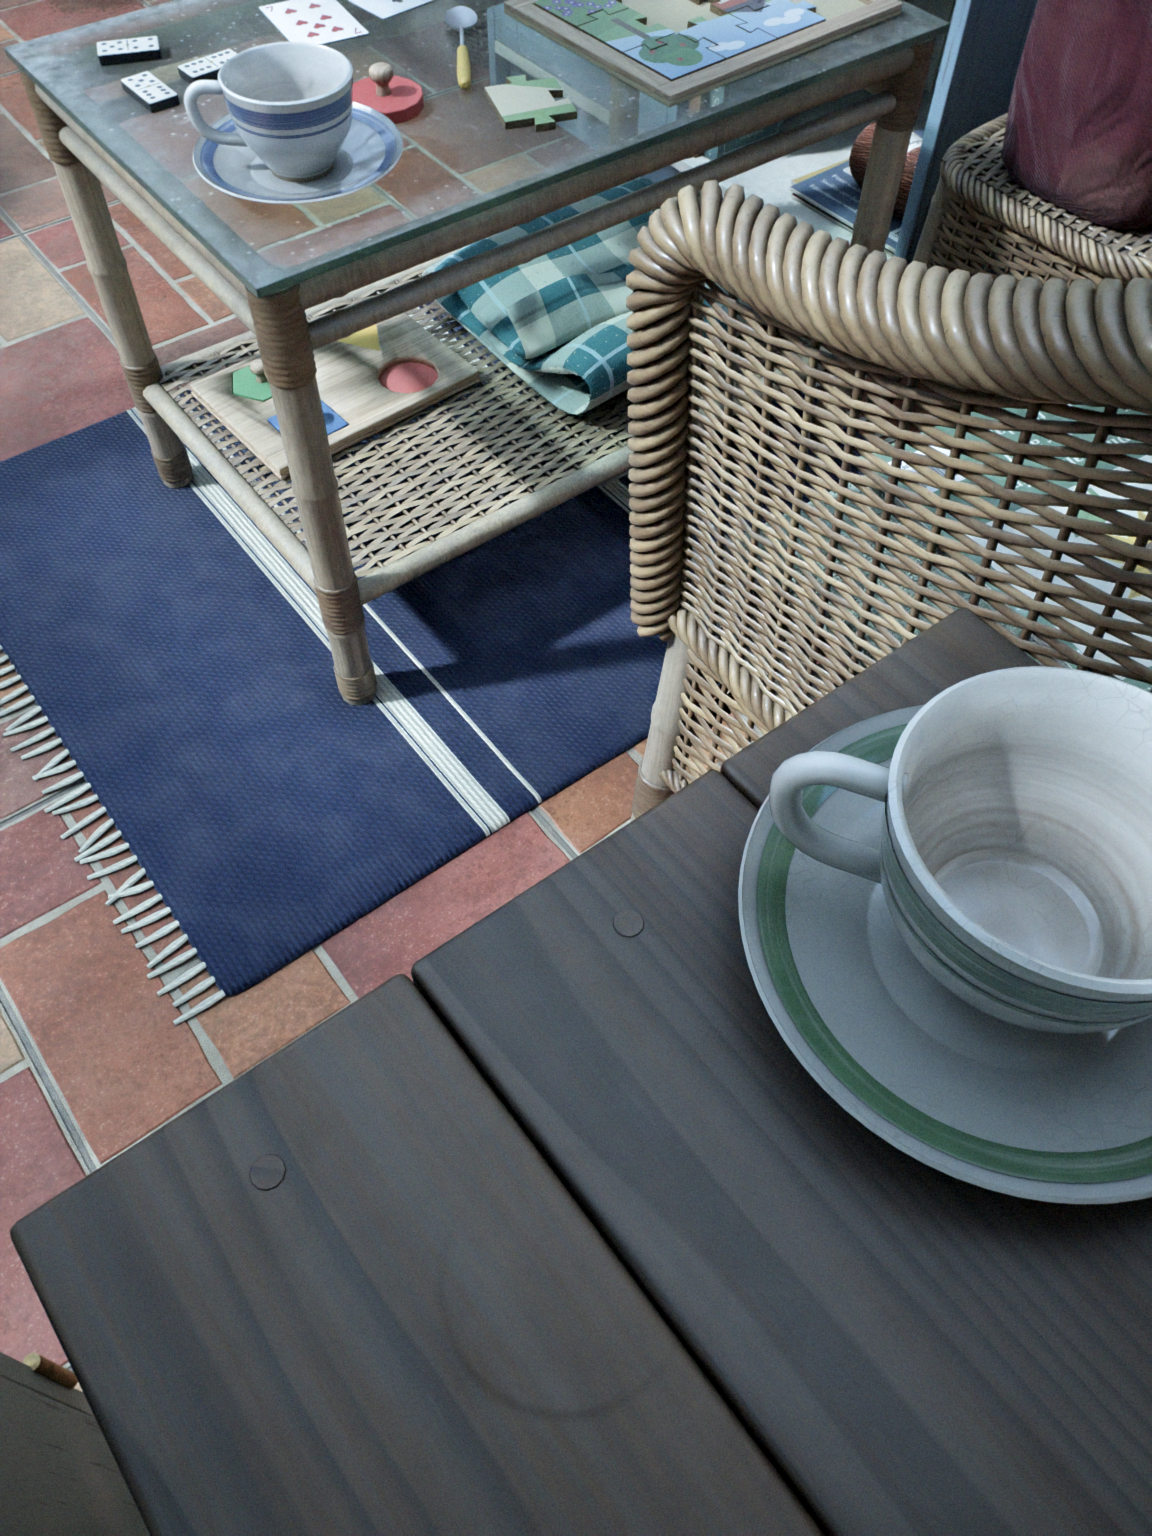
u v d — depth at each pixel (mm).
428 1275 277
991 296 379
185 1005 960
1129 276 1074
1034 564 440
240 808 1063
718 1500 252
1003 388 388
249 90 825
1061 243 1096
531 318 1169
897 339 413
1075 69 1025
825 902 325
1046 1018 267
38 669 1154
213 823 1054
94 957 983
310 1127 297
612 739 1113
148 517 1281
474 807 1067
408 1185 289
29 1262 278
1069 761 315
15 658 1162
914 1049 302
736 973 324
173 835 1046
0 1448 498
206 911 1002
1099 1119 289
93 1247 280
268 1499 251
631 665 1168
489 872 1035
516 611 1207
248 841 1043
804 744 370
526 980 322
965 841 327
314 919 999
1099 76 1012
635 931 330
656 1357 268
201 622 1193
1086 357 346
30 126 1782
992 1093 295
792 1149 296
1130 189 1056
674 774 838
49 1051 935
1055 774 319
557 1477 254
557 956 326
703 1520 250
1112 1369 268
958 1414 262
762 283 463
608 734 1117
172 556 1247
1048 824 324
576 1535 248
